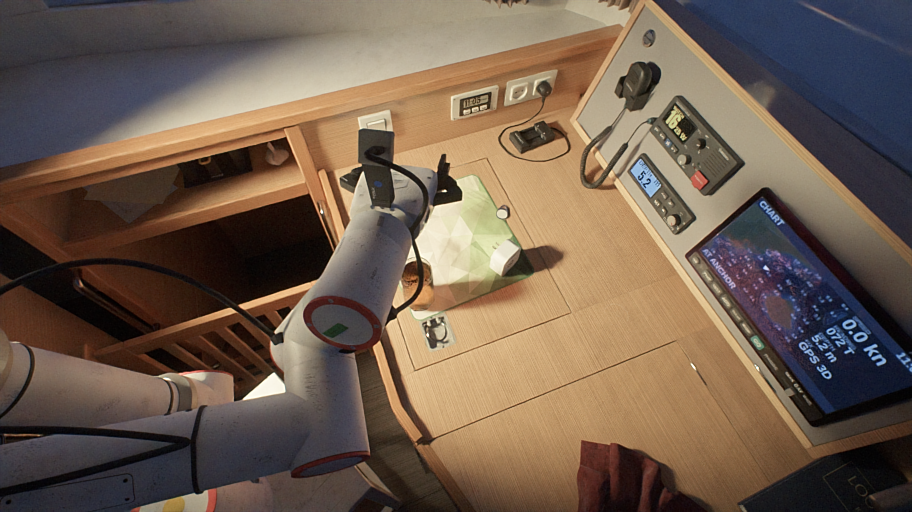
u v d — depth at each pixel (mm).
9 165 962
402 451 1620
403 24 1273
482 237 1162
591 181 1264
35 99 1099
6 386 502
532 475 887
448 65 1151
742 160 901
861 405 777
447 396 960
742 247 913
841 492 869
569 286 1097
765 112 847
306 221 2807
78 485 394
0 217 1007
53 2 1104
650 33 1039
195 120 1074
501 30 1271
